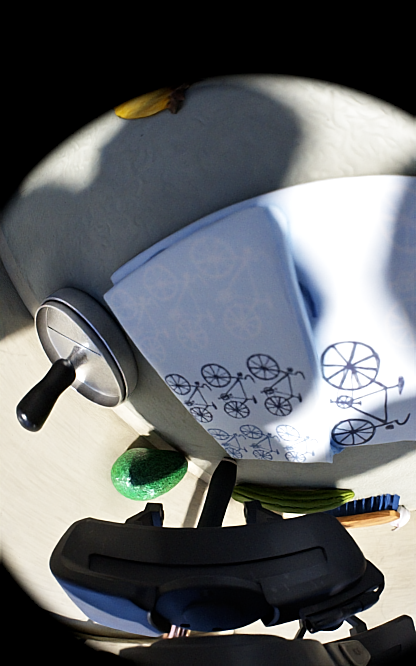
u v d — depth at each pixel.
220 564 0.089
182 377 0.128
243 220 0.058
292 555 0.099
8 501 0.082
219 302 0.089
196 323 0.100
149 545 0.093
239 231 0.062
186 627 0.058
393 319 0.079
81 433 0.196
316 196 0.052
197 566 0.086
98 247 0.086
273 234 0.062
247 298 0.085
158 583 0.065
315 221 0.059
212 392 0.135
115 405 0.168
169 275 0.081
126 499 0.226
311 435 0.142
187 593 0.059
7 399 0.113
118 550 0.080
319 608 0.062
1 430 0.100
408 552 0.275
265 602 0.068
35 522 0.103
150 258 0.081
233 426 0.161
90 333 0.110
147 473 0.206
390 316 0.079
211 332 0.103
